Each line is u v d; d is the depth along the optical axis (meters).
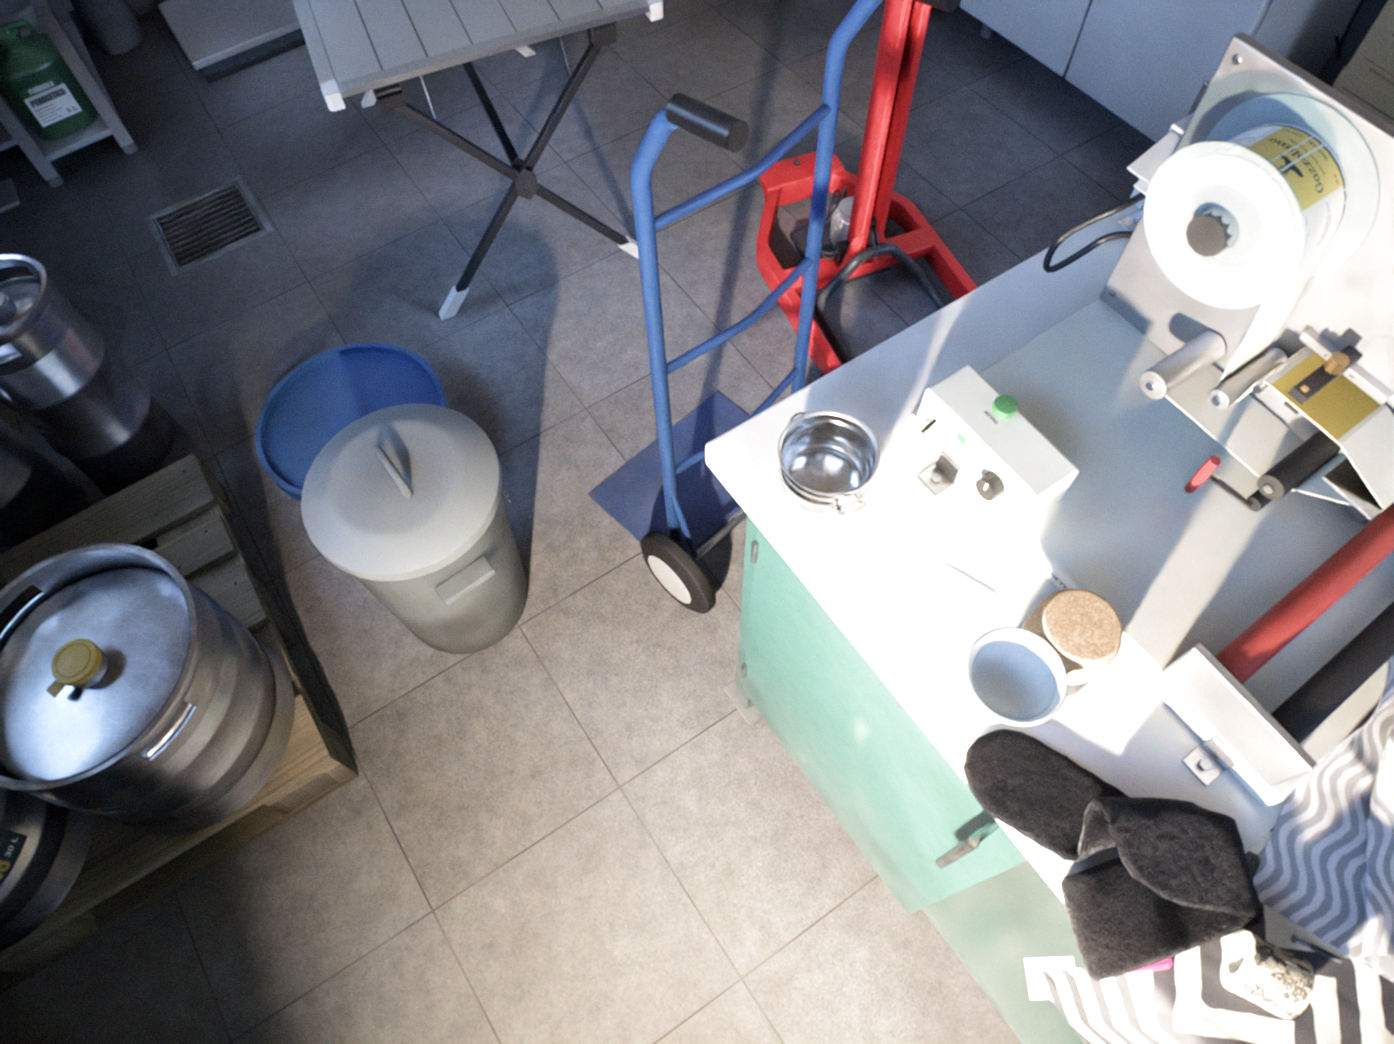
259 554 1.932
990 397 0.883
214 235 2.443
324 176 2.540
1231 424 0.881
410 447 1.468
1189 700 0.777
